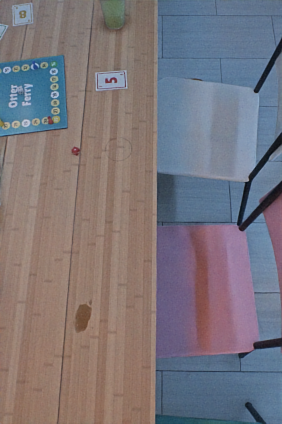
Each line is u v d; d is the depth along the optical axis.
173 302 1.148
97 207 0.955
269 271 1.630
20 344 0.846
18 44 1.150
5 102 1.071
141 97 1.068
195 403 1.460
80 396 0.805
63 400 0.803
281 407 1.445
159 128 1.362
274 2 2.172
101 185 0.976
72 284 0.890
